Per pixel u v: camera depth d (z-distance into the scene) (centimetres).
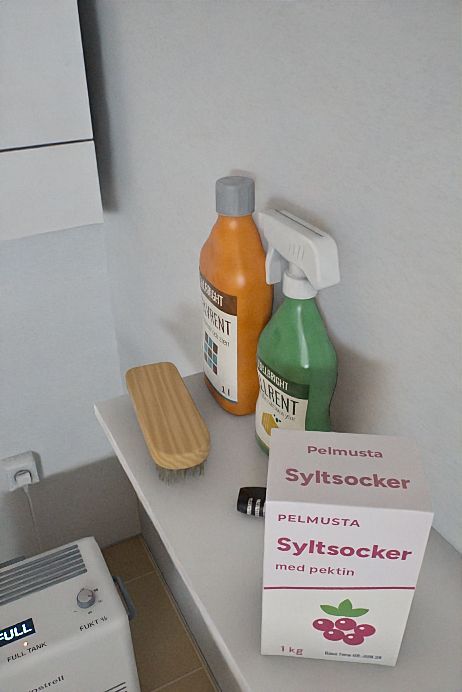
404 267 48.4
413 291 48.2
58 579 109.5
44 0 85.4
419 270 46.9
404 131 44.6
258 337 62.8
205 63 70.3
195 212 84.3
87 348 147.0
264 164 64.1
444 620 45.5
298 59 54.0
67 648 99.3
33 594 107.1
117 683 110.2
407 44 42.1
